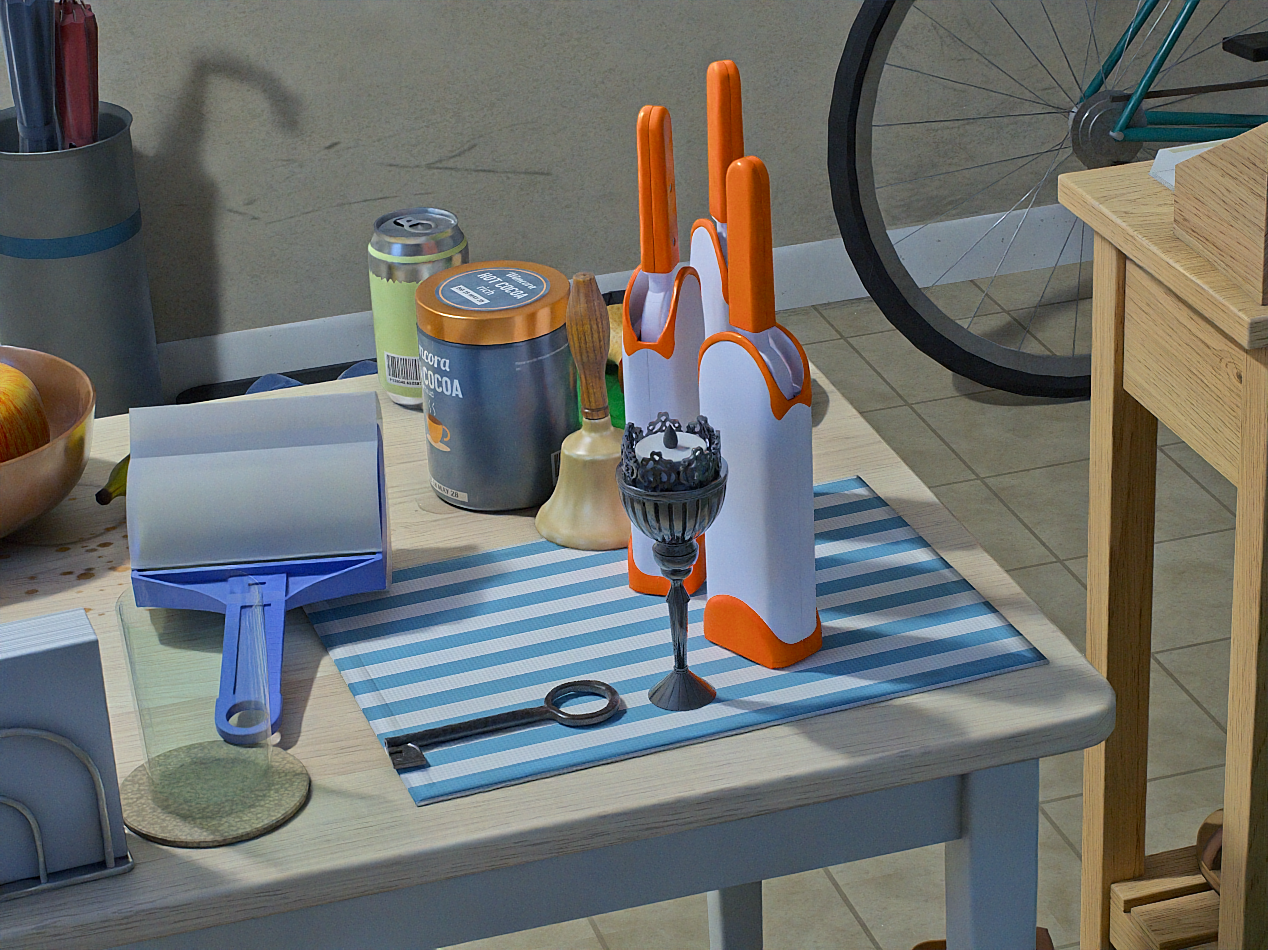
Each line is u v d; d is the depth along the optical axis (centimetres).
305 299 387.1
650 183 166.3
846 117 354.2
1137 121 362.0
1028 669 165.7
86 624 148.0
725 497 164.7
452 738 160.9
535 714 162.1
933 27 397.8
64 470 182.3
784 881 281.8
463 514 186.2
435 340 182.5
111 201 352.8
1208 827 242.6
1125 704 232.3
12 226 351.4
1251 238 194.6
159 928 149.3
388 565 179.0
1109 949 241.7
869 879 281.5
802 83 395.5
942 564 177.0
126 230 356.0
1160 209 211.2
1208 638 319.9
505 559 180.1
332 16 373.1
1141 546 226.8
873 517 182.9
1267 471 198.8
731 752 159.2
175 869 151.4
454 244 196.9
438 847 152.4
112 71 367.7
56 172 347.8
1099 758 234.7
